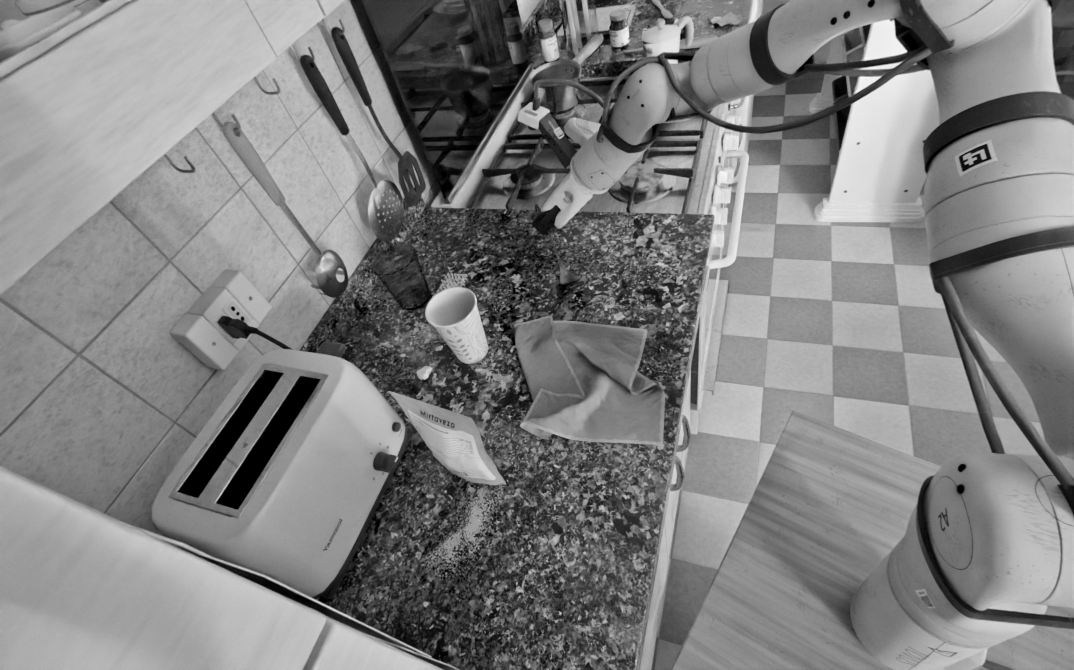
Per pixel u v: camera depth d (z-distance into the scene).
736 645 0.581
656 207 1.088
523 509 0.693
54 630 0.090
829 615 0.580
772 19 0.530
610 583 0.616
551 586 0.627
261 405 0.682
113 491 0.648
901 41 0.458
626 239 0.973
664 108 0.658
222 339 0.730
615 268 0.932
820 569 0.609
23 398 0.556
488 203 1.219
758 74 0.556
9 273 0.275
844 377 1.693
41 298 0.561
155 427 0.687
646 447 0.711
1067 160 0.353
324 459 0.619
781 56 0.528
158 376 0.684
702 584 1.410
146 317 0.663
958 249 0.376
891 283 1.877
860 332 1.782
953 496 0.349
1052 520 0.310
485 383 0.835
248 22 0.386
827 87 2.508
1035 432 0.323
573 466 0.716
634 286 0.897
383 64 1.021
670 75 0.636
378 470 0.704
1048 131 0.363
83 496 0.618
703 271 0.886
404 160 0.991
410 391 0.856
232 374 0.785
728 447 1.629
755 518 0.658
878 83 0.475
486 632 0.611
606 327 0.852
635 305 0.870
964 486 0.341
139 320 0.655
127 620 0.101
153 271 0.665
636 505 0.666
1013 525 0.314
